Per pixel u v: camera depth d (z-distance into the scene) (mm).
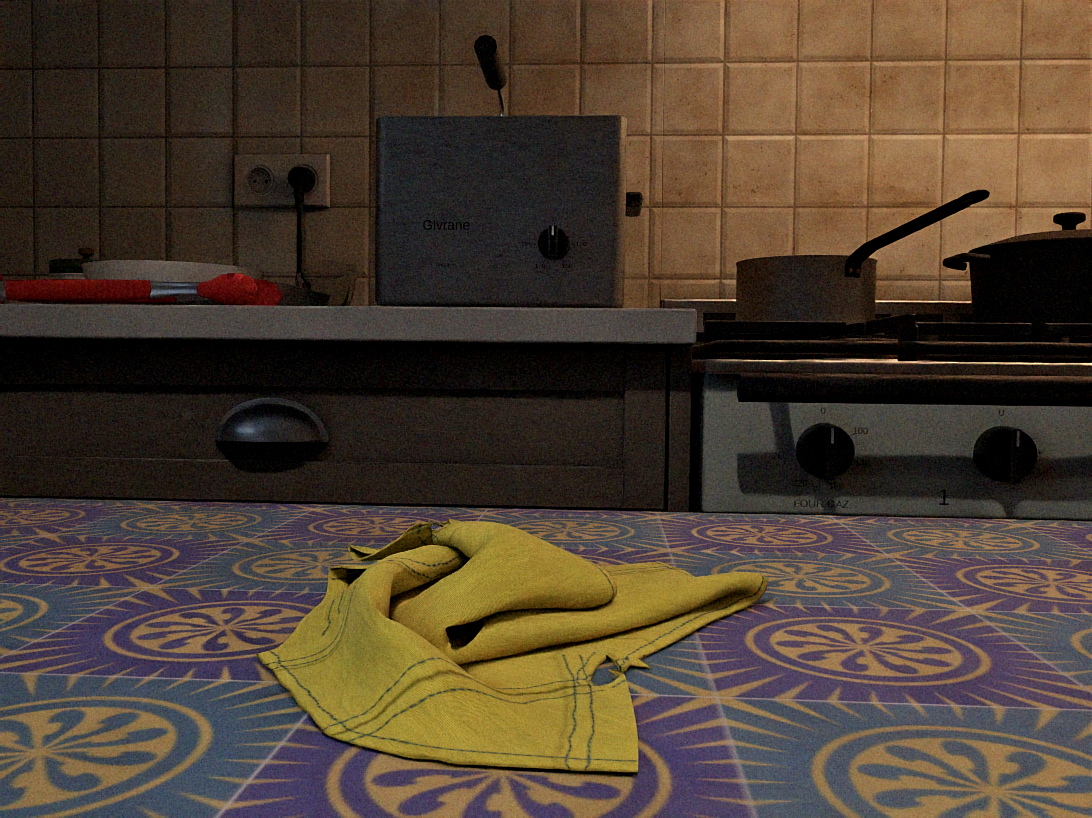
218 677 303
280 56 1511
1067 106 1435
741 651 337
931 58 1446
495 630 314
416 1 1494
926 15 1444
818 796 223
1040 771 238
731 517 644
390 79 1501
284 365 862
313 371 860
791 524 618
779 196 1468
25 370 878
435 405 862
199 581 436
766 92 1464
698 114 1472
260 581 438
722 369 792
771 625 372
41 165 1544
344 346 878
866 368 784
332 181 1513
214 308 823
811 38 1456
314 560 486
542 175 1012
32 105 1541
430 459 864
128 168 1534
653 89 1475
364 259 1515
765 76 1463
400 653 271
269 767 236
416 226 1023
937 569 482
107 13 1527
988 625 376
